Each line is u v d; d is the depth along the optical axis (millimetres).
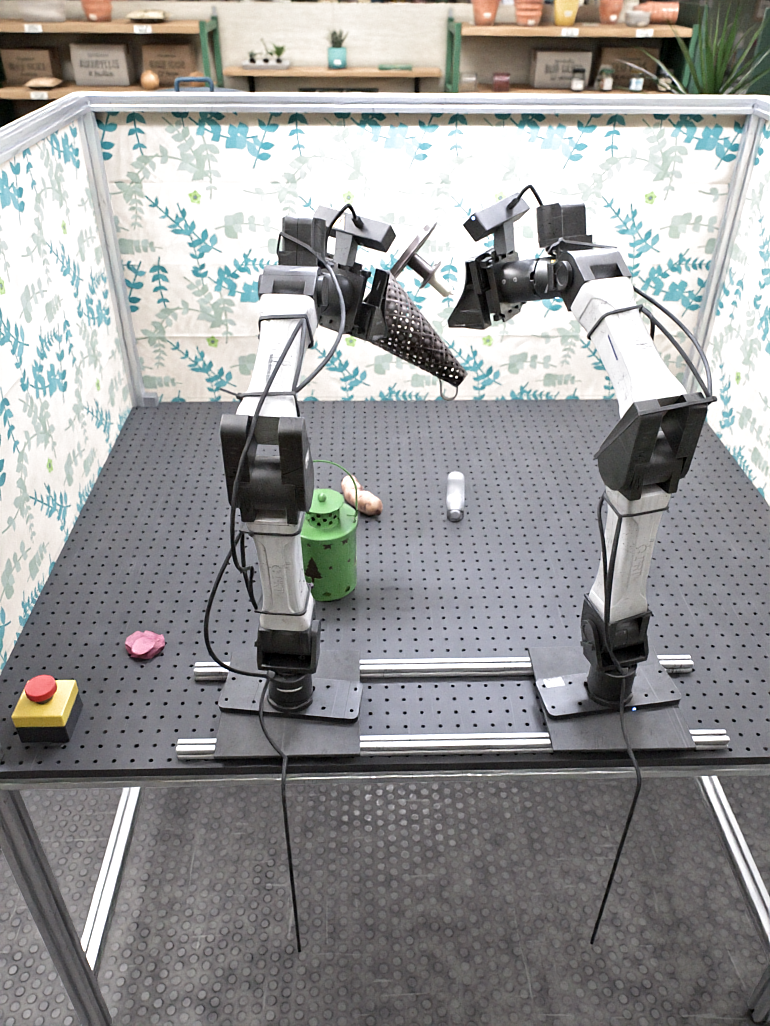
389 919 1788
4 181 1256
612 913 1803
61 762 1093
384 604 1364
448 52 4331
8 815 1153
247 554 1474
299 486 893
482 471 1717
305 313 946
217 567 1442
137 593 1382
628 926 1779
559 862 1904
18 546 1294
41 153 1404
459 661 1227
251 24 4262
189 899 1822
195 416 1910
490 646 1283
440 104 1593
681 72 4187
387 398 1985
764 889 1629
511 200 1117
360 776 1128
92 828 1967
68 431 1521
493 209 1084
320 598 1363
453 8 4246
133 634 1280
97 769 1084
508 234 1106
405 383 1963
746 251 1706
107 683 1211
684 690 1209
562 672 1202
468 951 1732
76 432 1564
